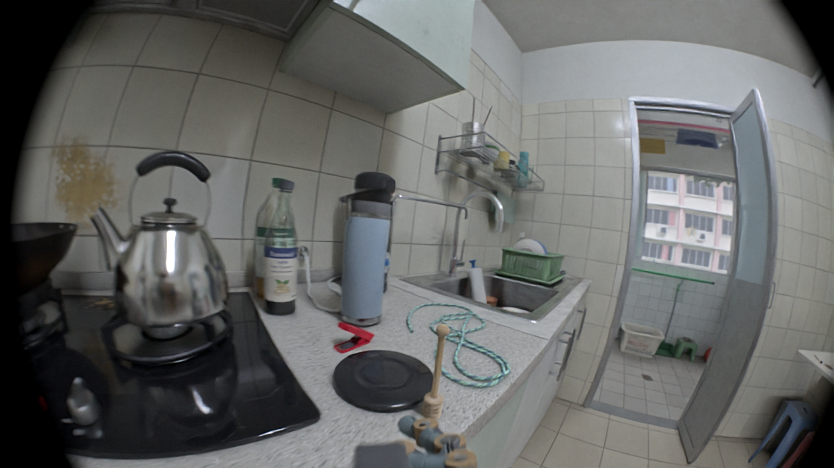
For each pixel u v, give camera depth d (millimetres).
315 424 179
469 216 1240
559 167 1455
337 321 429
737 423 456
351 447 162
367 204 400
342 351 321
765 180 420
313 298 508
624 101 1119
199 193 395
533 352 387
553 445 953
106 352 97
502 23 1260
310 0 321
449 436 106
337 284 676
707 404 614
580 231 1375
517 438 611
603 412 1168
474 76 1114
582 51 1245
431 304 603
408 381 265
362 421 198
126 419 58
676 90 860
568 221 1426
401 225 902
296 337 337
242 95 418
